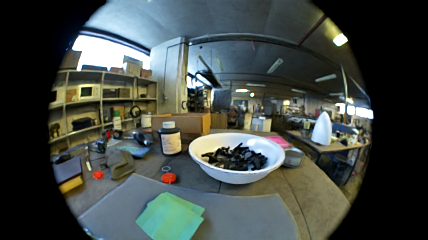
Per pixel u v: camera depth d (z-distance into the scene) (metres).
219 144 0.396
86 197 0.062
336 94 2.867
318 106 7.409
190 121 0.453
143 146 0.436
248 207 0.146
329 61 1.117
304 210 0.090
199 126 0.450
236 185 0.217
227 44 2.471
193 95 4.773
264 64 3.543
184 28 1.634
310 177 0.174
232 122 6.478
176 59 2.157
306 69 2.607
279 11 0.645
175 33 1.797
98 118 1.210
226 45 2.538
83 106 0.799
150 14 0.865
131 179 0.198
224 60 3.744
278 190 0.174
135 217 0.098
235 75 5.791
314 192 0.118
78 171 0.089
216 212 0.142
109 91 1.159
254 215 0.124
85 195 0.064
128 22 0.793
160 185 0.203
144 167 0.270
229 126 5.776
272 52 2.403
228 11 1.058
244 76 5.817
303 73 3.101
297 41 1.318
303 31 0.827
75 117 0.628
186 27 1.602
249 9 0.886
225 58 3.545
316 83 3.505
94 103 1.064
